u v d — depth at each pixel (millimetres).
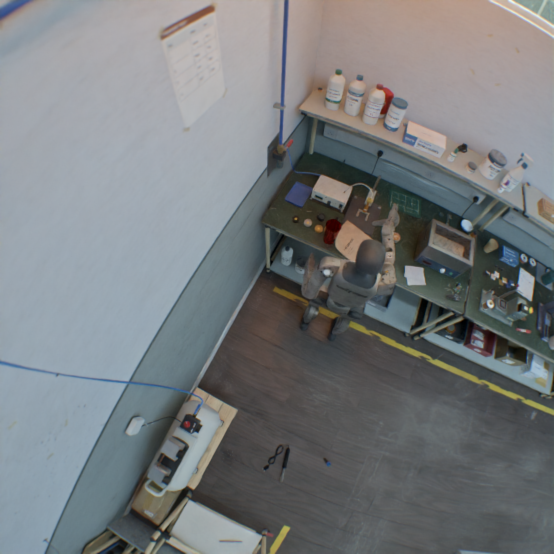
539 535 1314
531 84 884
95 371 781
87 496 931
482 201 1621
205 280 1377
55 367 599
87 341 701
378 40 1132
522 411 1895
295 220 1705
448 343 2025
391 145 1351
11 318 433
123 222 674
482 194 1547
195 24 540
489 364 1944
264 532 1506
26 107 311
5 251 381
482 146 1320
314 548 1512
